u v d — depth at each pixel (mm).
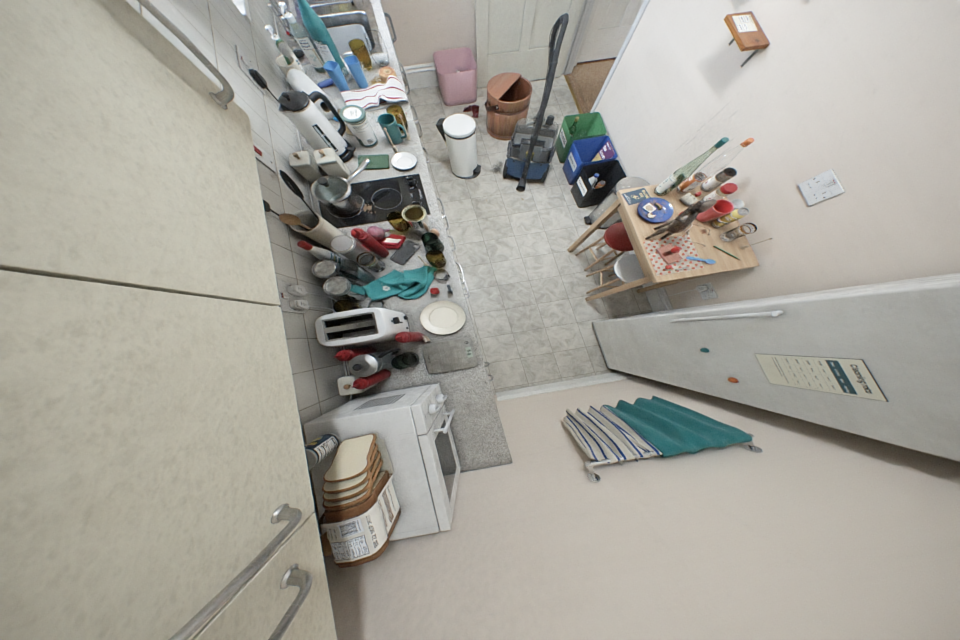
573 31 1770
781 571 371
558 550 465
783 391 686
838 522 431
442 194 1925
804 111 827
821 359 586
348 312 672
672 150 1314
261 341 275
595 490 608
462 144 1597
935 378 443
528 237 1871
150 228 204
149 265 196
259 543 216
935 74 605
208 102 297
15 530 117
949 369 427
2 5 160
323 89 1005
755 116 951
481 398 819
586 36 1919
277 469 251
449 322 853
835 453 599
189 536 174
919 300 436
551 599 384
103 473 146
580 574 415
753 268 1103
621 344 1435
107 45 211
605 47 2021
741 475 578
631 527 488
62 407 139
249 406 242
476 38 1716
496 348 1743
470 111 2040
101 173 184
